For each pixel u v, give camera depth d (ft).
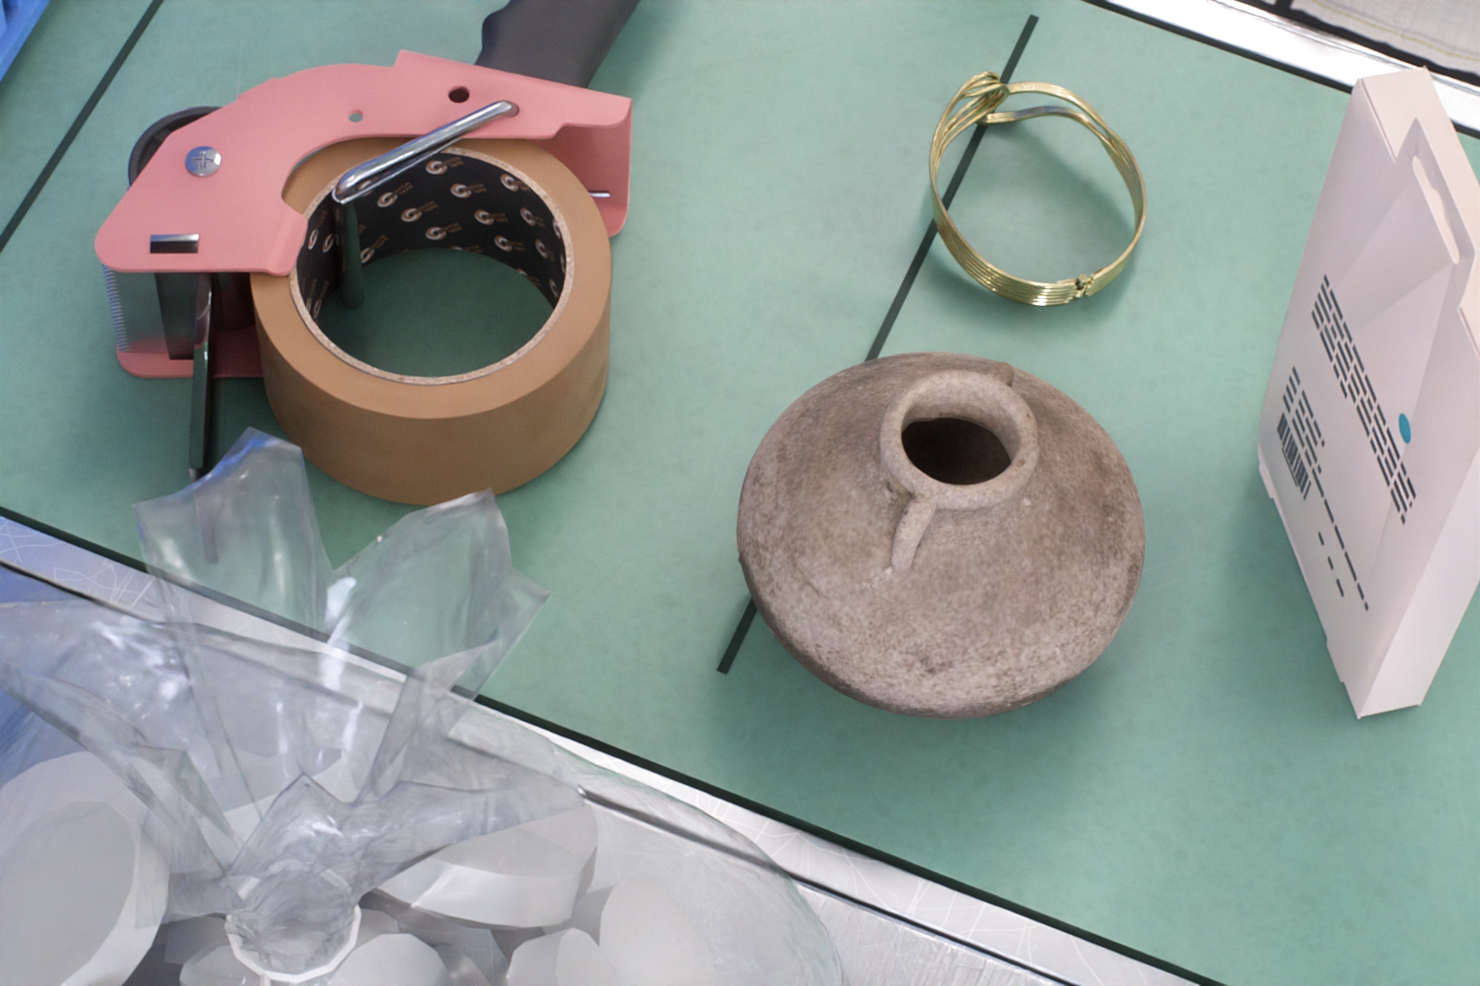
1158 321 3.409
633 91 3.525
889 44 3.569
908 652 2.990
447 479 3.212
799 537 3.025
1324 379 3.099
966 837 3.119
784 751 3.155
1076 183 3.489
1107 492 3.063
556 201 3.228
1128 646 3.225
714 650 3.205
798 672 3.197
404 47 3.541
